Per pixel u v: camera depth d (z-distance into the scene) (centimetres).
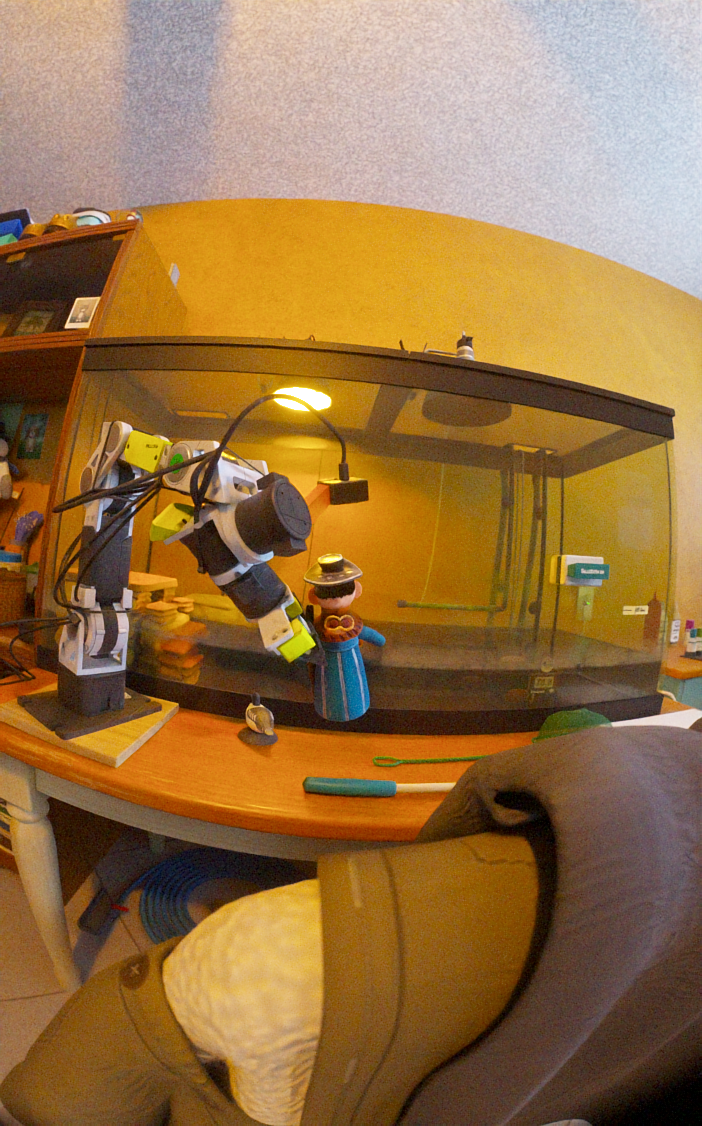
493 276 129.7
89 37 58.0
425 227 134.1
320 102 91.2
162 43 66.0
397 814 34.2
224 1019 6.4
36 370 95.7
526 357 124.2
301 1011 6.7
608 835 8.2
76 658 44.0
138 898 68.4
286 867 91.5
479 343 125.6
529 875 9.7
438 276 130.2
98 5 47.2
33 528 117.6
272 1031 6.0
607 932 5.6
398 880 10.5
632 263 126.8
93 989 8.3
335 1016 6.1
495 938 7.8
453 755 48.4
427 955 7.7
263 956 8.6
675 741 12.5
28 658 67.3
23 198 126.0
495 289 128.7
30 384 106.5
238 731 53.0
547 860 10.2
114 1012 7.1
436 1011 6.1
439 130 95.3
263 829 33.2
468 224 134.0
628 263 127.9
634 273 129.0
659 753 12.0
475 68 67.7
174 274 115.3
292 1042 5.9
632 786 9.7
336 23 60.8
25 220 93.0
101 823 83.7
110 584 48.4
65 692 44.8
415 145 104.1
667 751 12.0
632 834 7.9
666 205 88.7
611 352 123.5
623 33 35.8
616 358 123.0
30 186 119.7
